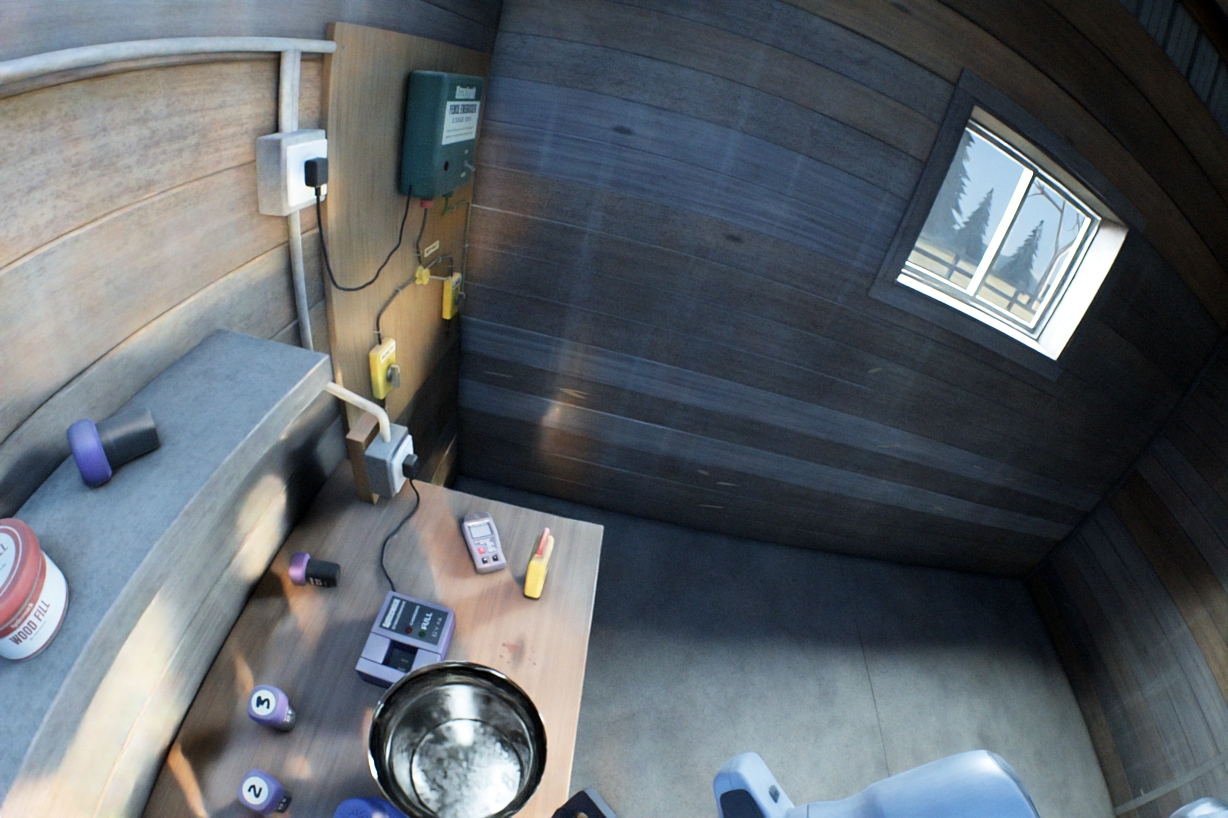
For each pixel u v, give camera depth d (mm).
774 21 973
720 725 1470
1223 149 718
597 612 1752
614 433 1901
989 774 160
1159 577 1408
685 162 1261
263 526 671
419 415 1424
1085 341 1402
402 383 1178
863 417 1755
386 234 866
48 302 217
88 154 211
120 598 213
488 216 1396
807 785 1311
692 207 1340
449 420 1798
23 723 106
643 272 1483
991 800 146
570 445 1961
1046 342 1532
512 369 1751
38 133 149
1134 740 1181
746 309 1530
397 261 956
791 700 1592
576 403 1825
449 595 772
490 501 966
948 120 1044
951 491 1968
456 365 1710
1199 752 779
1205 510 1210
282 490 723
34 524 204
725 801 209
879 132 1122
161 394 369
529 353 1703
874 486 1978
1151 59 674
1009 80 922
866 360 1600
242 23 317
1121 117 853
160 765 364
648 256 1448
